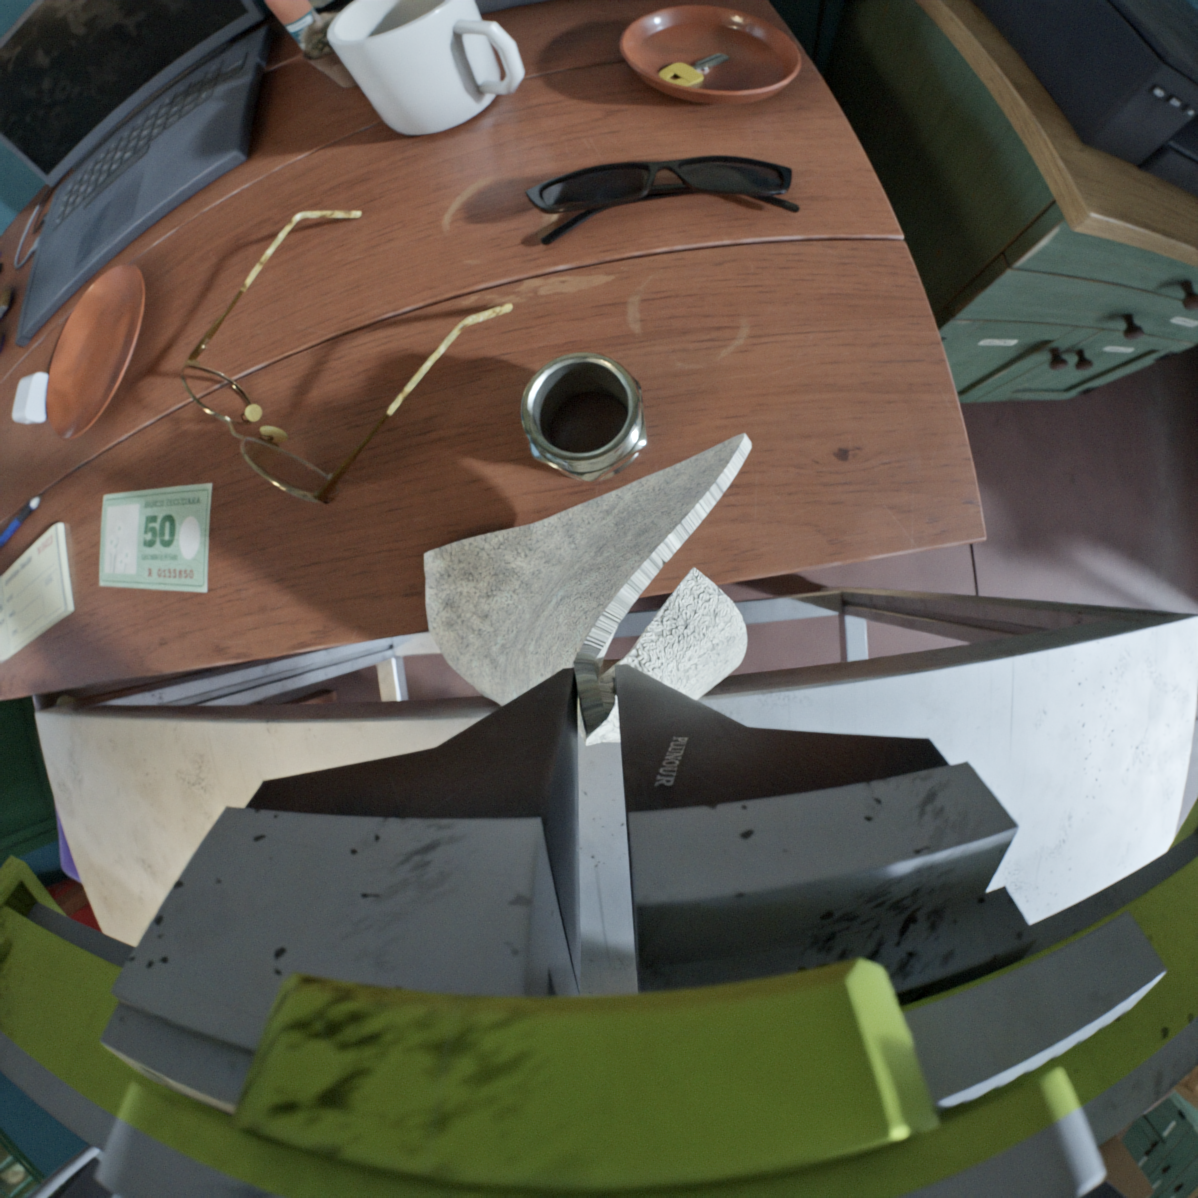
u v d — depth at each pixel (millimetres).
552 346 249
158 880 267
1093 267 308
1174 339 424
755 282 236
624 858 229
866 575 950
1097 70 131
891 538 236
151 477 280
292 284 263
